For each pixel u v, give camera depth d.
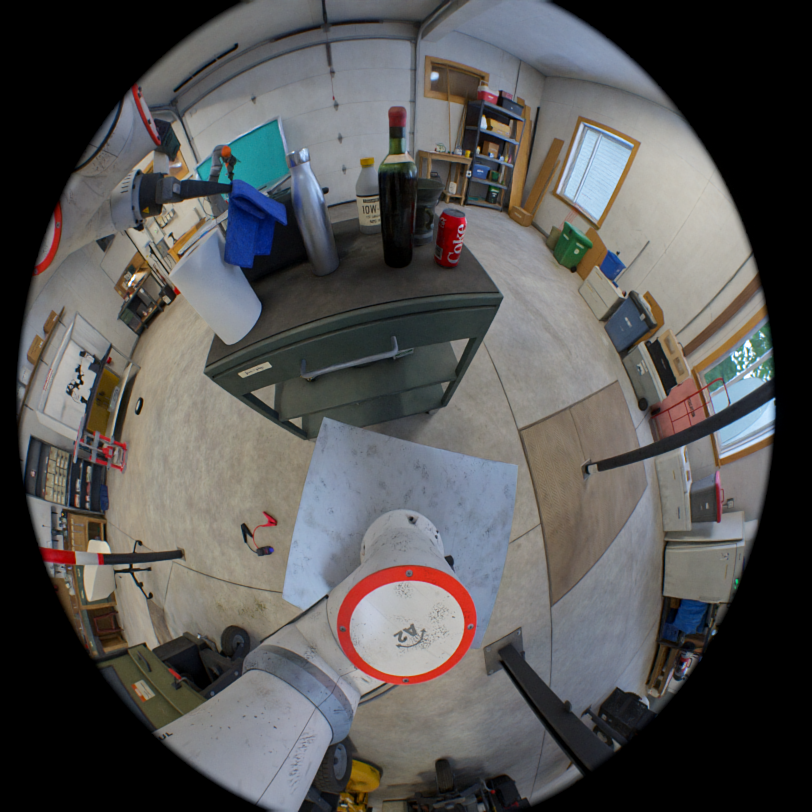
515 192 2.185
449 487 0.327
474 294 0.365
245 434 1.060
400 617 0.097
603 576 0.579
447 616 0.096
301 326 0.336
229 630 0.438
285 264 0.402
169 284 1.931
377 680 0.074
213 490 0.901
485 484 0.326
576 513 0.818
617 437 0.976
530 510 0.878
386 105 1.119
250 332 0.335
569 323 1.441
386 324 0.379
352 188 2.306
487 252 1.811
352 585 0.115
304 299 0.360
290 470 0.989
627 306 1.026
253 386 0.418
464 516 0.306
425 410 0.933
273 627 0.601
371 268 0.391
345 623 0.094
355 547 0.289
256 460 1.001
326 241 0.321
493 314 0.418
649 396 0.917
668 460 0.603
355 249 0.429
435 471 0.338
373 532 0.261
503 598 0.695
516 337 1.326
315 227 0.282
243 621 0.572
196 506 0.837
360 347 0.420
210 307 0.231
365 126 1.390
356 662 0.078
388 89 0.881
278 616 0.642
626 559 0.558
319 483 0.330
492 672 0.462
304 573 0.264
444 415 1.104
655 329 0.852
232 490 0.918
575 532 0.771
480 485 0.326
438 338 0.458
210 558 0.711
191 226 1.393
